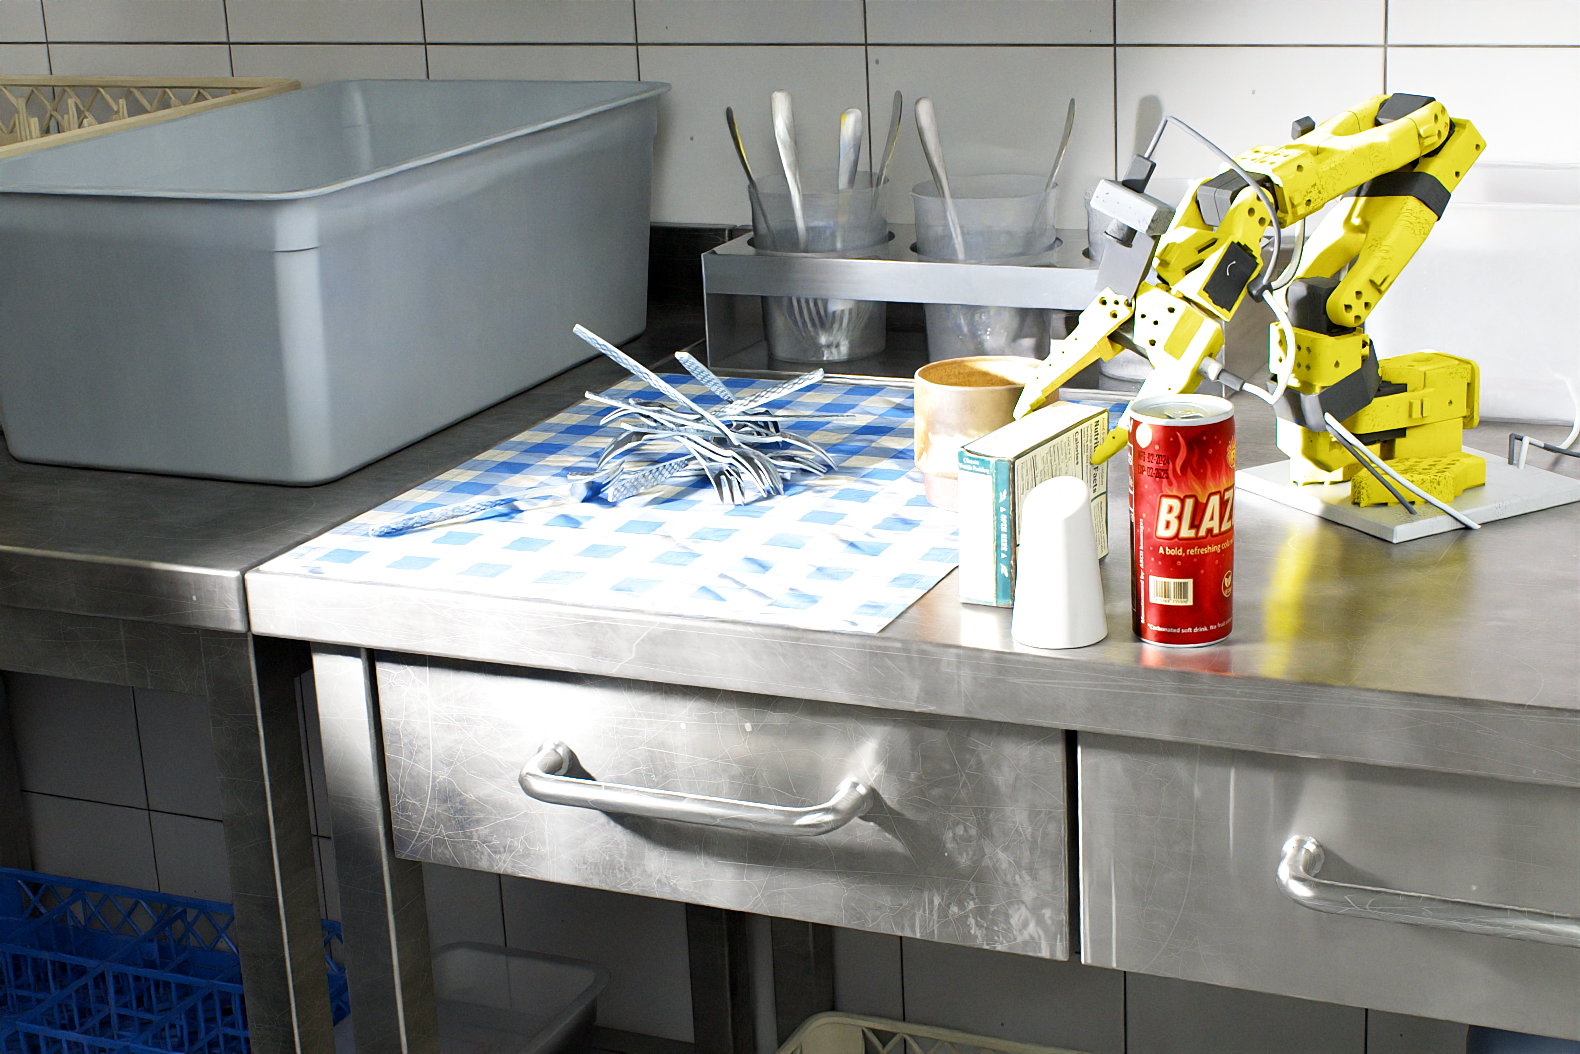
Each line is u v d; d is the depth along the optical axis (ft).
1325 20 6.039
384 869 5.120
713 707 4.695
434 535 5.084
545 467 5.533
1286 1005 6.837
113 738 8.326
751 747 4.686
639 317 6.685
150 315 5.456
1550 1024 4.193
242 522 5.250
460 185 5.756
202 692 5.217
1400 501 4.796
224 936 7.940
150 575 5.020
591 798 4.655
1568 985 4.161
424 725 4.987
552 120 6.034
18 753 8.524
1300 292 4.814
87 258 5.471
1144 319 4.574
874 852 4.641
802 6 6.580
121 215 5.382
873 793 4.605
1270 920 4.350
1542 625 4.286
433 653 4.788
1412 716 4.020
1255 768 4.280
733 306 6.439
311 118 6.861
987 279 5.967
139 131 6.229
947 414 4.974
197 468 5.558
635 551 4.911
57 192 5.385
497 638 4.714
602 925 7.716
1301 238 4.803
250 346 5.375
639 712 4.766
